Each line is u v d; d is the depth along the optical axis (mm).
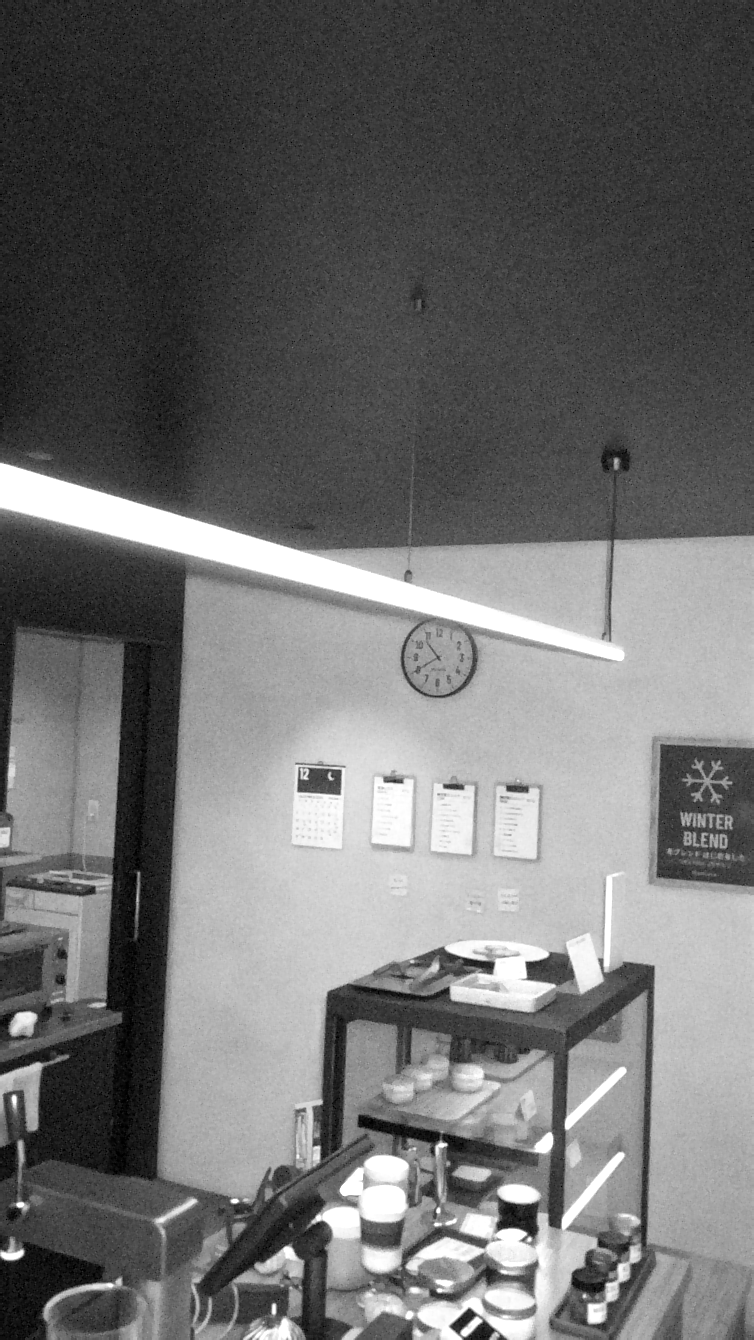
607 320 1774
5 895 6158
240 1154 4311
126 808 4488
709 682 3654
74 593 4009
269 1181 1959
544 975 2526
